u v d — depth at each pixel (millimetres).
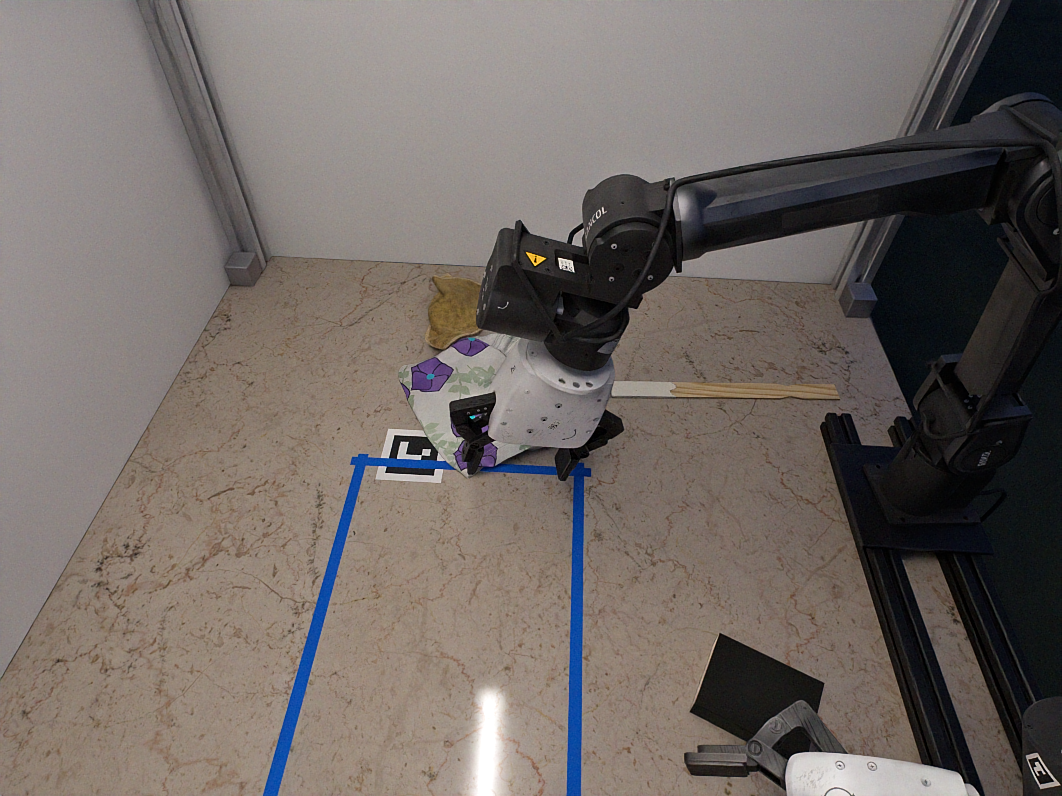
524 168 930
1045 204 416
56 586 682
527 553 719
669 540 734
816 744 430
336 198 982
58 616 661
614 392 876
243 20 805
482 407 588
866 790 390
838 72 813
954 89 784
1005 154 411
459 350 895
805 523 752
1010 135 418
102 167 719
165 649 641
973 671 644
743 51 801
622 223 436
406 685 623
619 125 877
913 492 692
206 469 784
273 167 950
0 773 567
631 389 881
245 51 832
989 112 450
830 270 1029
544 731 599
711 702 594
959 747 569
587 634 660
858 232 961
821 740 428
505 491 772
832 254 1008
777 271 1036
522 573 703
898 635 636
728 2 763
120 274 758
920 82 814
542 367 543
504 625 665
